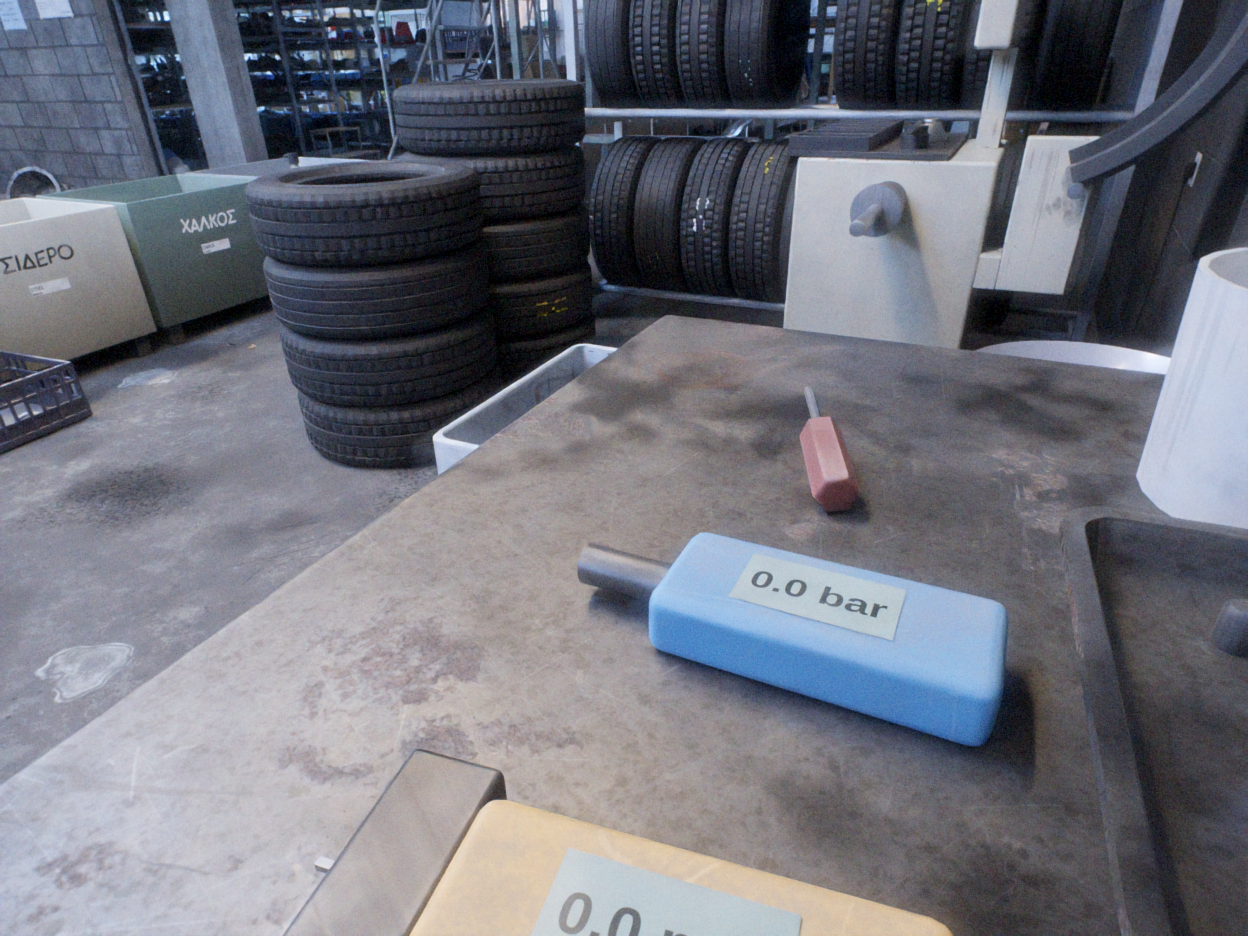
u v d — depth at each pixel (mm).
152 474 2281
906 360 439
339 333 2057
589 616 247
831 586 221
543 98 2363
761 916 137
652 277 3235
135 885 170
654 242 3086
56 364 2593
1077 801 182
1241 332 251
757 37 2607
